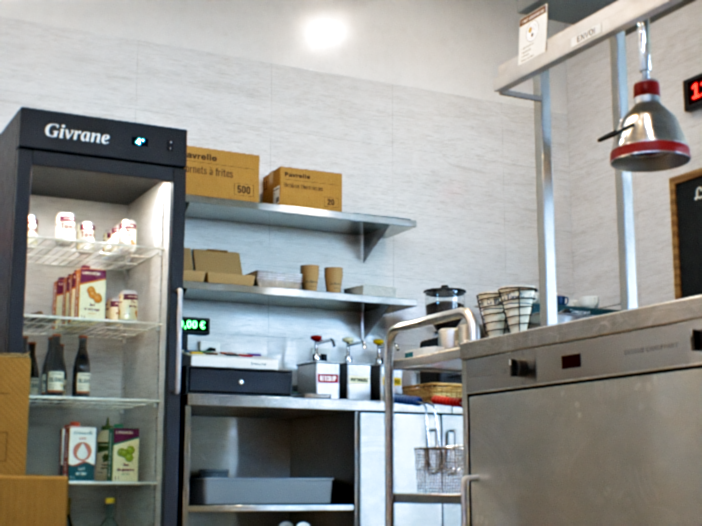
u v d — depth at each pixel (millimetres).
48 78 4752
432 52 5622
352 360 4959
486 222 5595
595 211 5661
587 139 5764
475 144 5642
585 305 5230
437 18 5668
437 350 2989
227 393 4286
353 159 5326
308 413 4589
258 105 5156
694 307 2037
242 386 4310
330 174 4975
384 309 5035
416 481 4482
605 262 5563
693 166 5093
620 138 2674
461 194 5558
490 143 5682
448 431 4582
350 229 5141
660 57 5342
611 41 3029
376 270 5284
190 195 4652
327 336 5120
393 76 5500
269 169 5128
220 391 4270
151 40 4984
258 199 4801
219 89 5084
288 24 5294
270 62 5221
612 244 5528
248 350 4944
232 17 5174
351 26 5442
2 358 1288
